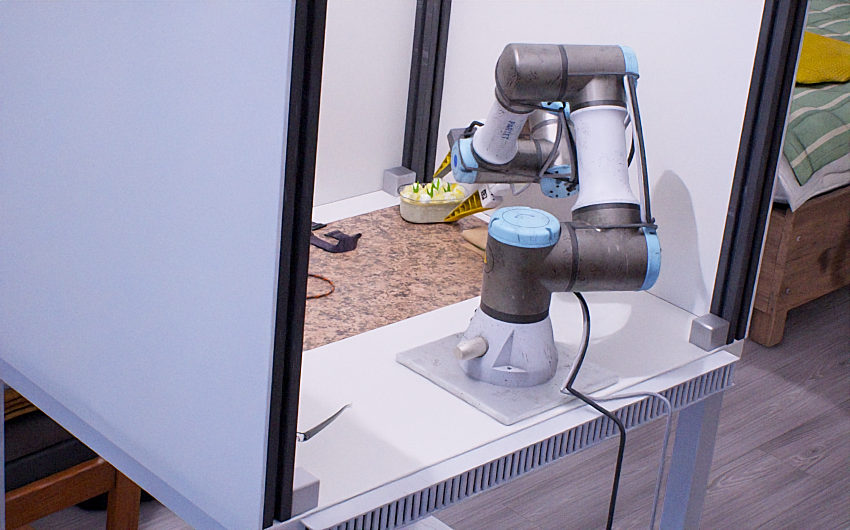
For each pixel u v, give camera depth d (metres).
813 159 4.039
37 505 2.738
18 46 1.981
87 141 1.914
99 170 1.908
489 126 2.298
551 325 2.205
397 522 1.943
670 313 2.439
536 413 2.125
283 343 1.751
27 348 2.125
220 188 1.743
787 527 3.482
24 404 2.717
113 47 1.833
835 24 4.912
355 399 2.120
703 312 2.430
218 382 1.823
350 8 2.582
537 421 2.113
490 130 2.300
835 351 4.264
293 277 1.736
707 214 2.386
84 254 1.972
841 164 4.210
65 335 2.047
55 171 1.980
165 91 1.778
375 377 2.178
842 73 4.391
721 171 2.351
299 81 1.636
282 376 1.768
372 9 2.614
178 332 1.860
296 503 1.858
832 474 3.698
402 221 2.657
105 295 1.957
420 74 2.714
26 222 2.057
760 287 4.188
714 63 2.320
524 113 2.238
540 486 3.540
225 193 1.738
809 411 3.956
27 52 1.969
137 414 1.962
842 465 3.738
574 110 2.207
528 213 2.154
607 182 2.174
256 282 1.732
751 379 4.079
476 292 2.441
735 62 2.294
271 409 1.774
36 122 1.988
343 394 2.129
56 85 1.937
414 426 2.072
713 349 2.341
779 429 3.863
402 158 2.776
